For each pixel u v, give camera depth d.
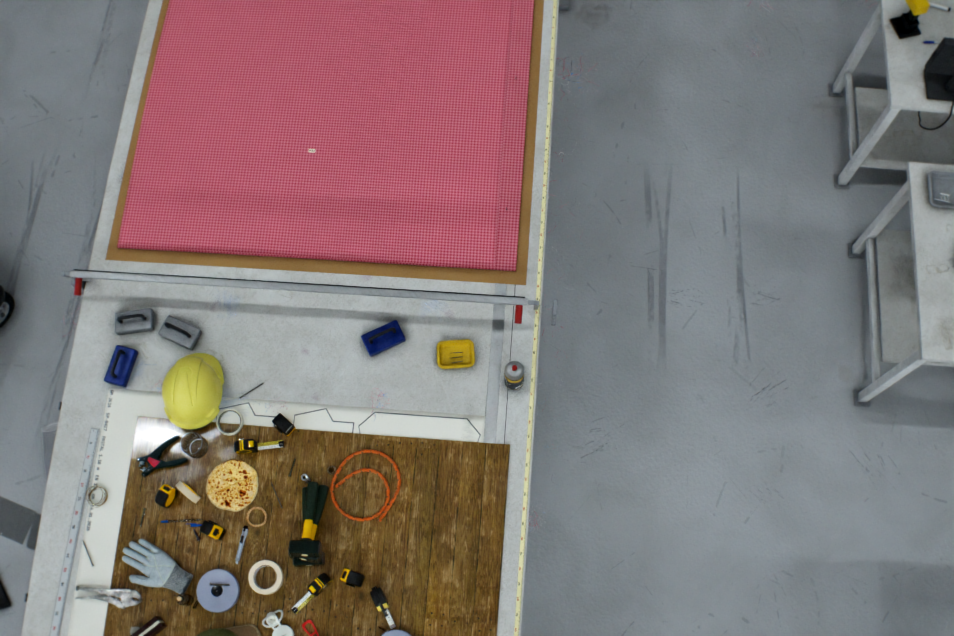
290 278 3.616
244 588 3.282
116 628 3.252
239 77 3.873
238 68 3.886
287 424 3.375
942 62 3.672
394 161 3.736
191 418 3.363
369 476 3.384
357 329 3.548
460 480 3.370
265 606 3.262
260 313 3.579
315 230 3.661
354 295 3.588
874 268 4.251
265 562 3.281
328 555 3.307
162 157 3.778
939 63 3.681
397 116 3.795
